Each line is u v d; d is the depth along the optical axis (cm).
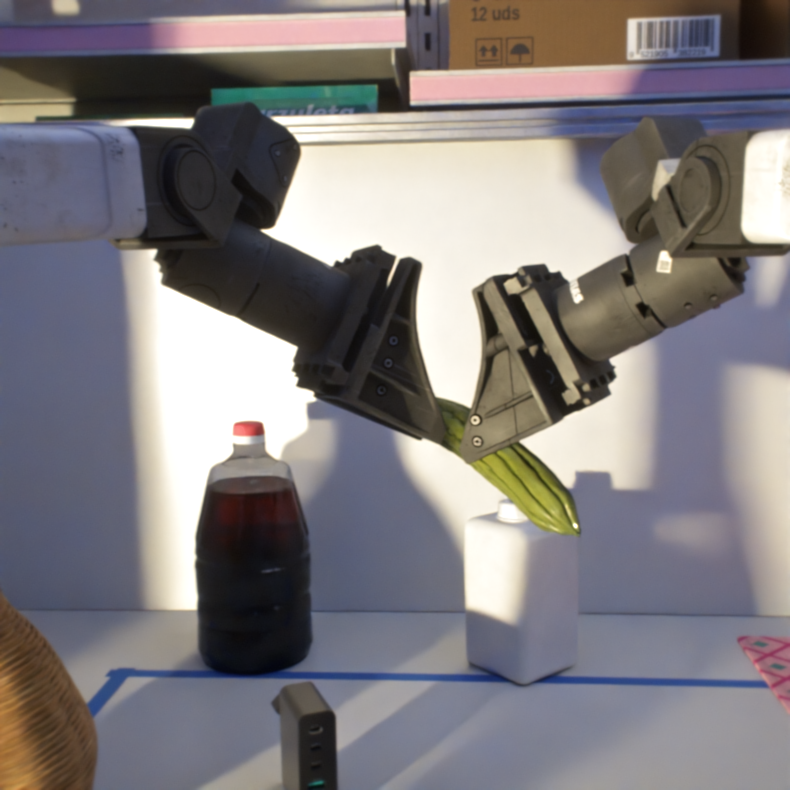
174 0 156.0
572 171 112.6
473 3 126.8
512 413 65.4
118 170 50.4
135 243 59.3
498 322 63.0
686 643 109.1
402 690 98.0
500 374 65.4
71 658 107.8
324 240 115.5
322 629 114.9
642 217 64.0
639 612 118.3
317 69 137.8
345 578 120.4
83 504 121.6
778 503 115.5
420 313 115.8
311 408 118.1
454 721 91.1
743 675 100.5
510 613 98.0
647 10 125.4
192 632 114.8
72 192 48.7
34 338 119.5
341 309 62.5
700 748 85.6
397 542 119.4
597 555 117.8
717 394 114.4
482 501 118.0
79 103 159.0
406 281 64.4
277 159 63.0
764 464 115.0
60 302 118.7
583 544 117.7
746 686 97.9
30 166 46.7
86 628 116.8
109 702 96.6
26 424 120.9
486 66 127.6
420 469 118.1
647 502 116.6
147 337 118.5
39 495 121.9
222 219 56.7
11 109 159.6
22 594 123.6
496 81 125.1
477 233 114.2
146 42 122.1
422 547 119.2
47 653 70.0
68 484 121.4
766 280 112.5
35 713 66.2
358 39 120.5
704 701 94.7
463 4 126.9
